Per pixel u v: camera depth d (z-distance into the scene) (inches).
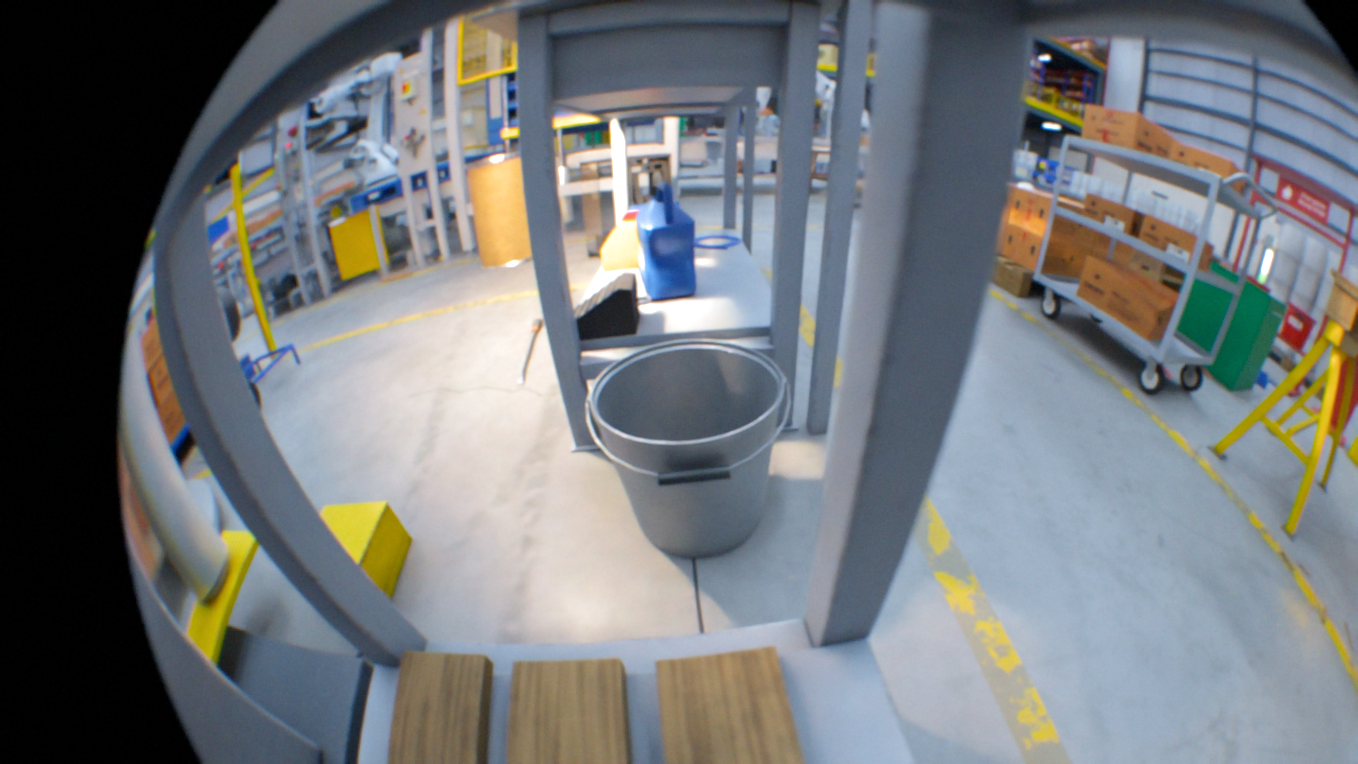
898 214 6.09
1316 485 35.07
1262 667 17.15
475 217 73.39
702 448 20.68
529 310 59.27
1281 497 32.98
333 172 332.89
